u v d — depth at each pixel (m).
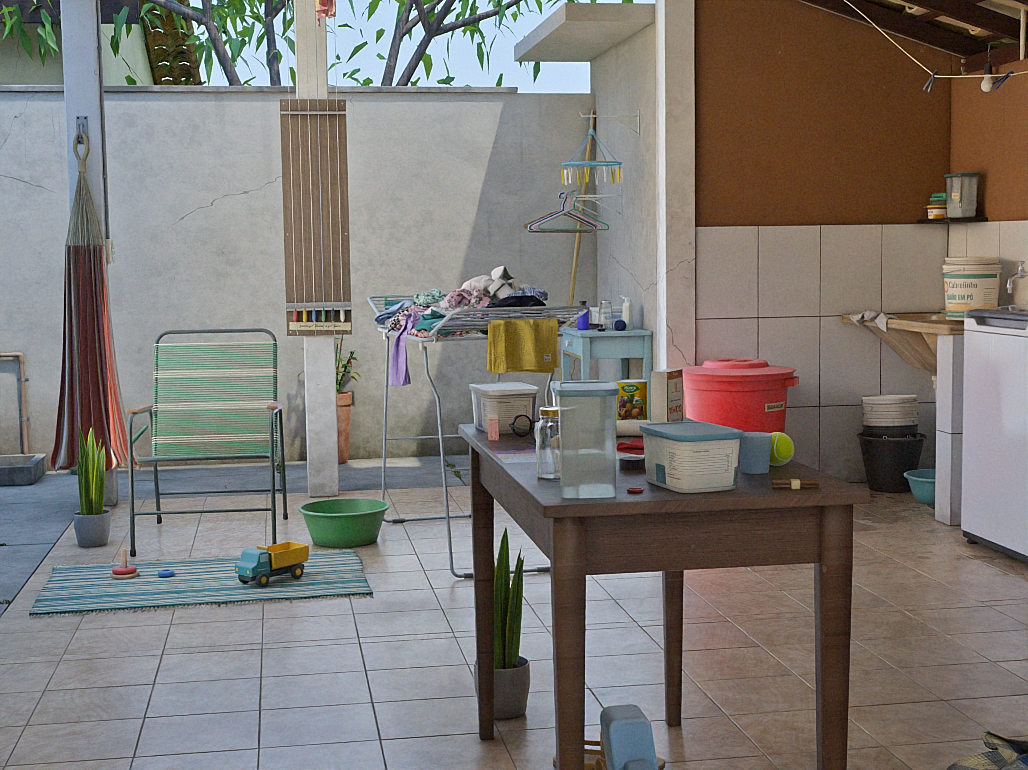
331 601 4.970
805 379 7.156
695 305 7.028
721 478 2.508
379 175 8.209
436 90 8.197
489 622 3.515
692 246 6.986
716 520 2.492
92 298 6.698
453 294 5.550
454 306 5.496
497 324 5.167
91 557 5.748
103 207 6.819
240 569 5.159
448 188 8.281
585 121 8.374
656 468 2.575
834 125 7.066
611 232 8.071
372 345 8.295
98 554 5.803
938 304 7.234
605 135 8.142
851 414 7.213
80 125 6.693
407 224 8.262
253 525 6.368
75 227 6.684
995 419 5.468
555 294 8.442
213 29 8.708
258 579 5.133
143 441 8.134
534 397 3.340
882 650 4.272
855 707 3.753
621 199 7.801
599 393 2.428
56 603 4.967
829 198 7.097
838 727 2.555
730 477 2.515
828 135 7.066
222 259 8.110
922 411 7.274
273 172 8.111
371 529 5.884
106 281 6.686
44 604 4.955
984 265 6.468
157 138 7.990
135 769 3.381
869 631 4.483
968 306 6.510
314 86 6.878
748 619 4.648
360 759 3.424
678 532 2.483
